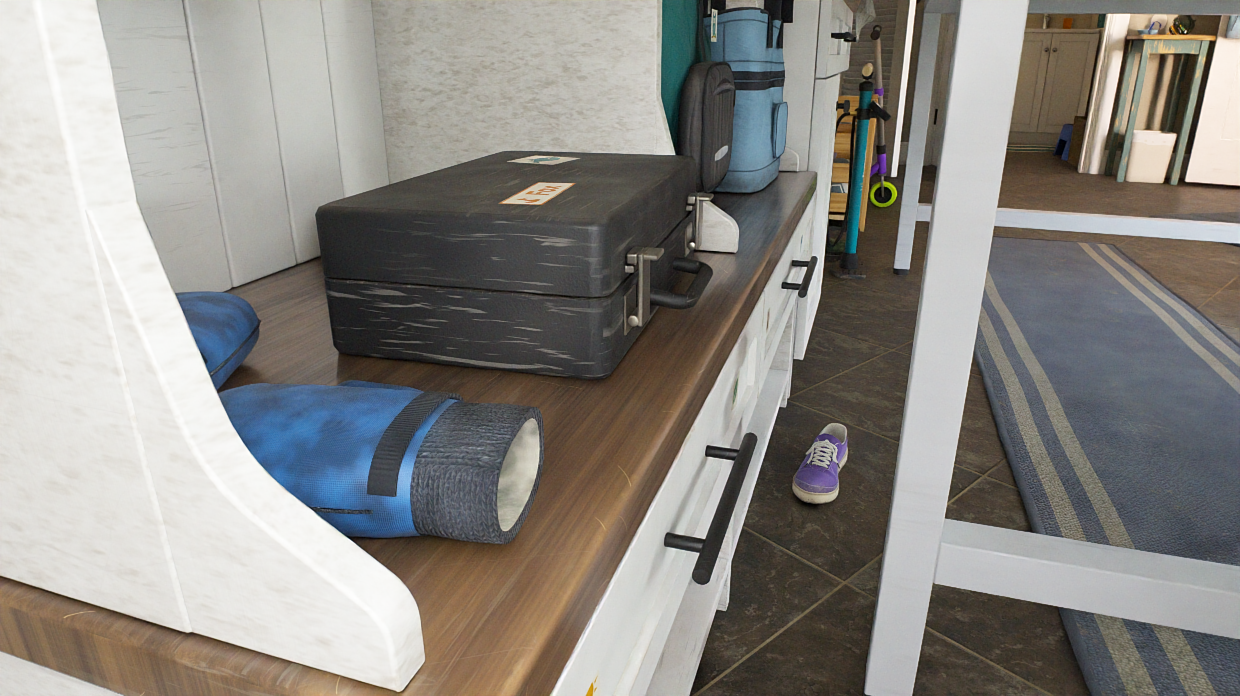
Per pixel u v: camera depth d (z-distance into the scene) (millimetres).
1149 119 4370
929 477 706
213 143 654
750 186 1143
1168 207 3539
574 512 354
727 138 992
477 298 492
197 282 654
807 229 1364
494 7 797
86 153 220
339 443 316
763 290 825
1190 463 1295
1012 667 871
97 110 221
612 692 421
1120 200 3702
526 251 472
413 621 256
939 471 701
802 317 1499
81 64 215
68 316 238
